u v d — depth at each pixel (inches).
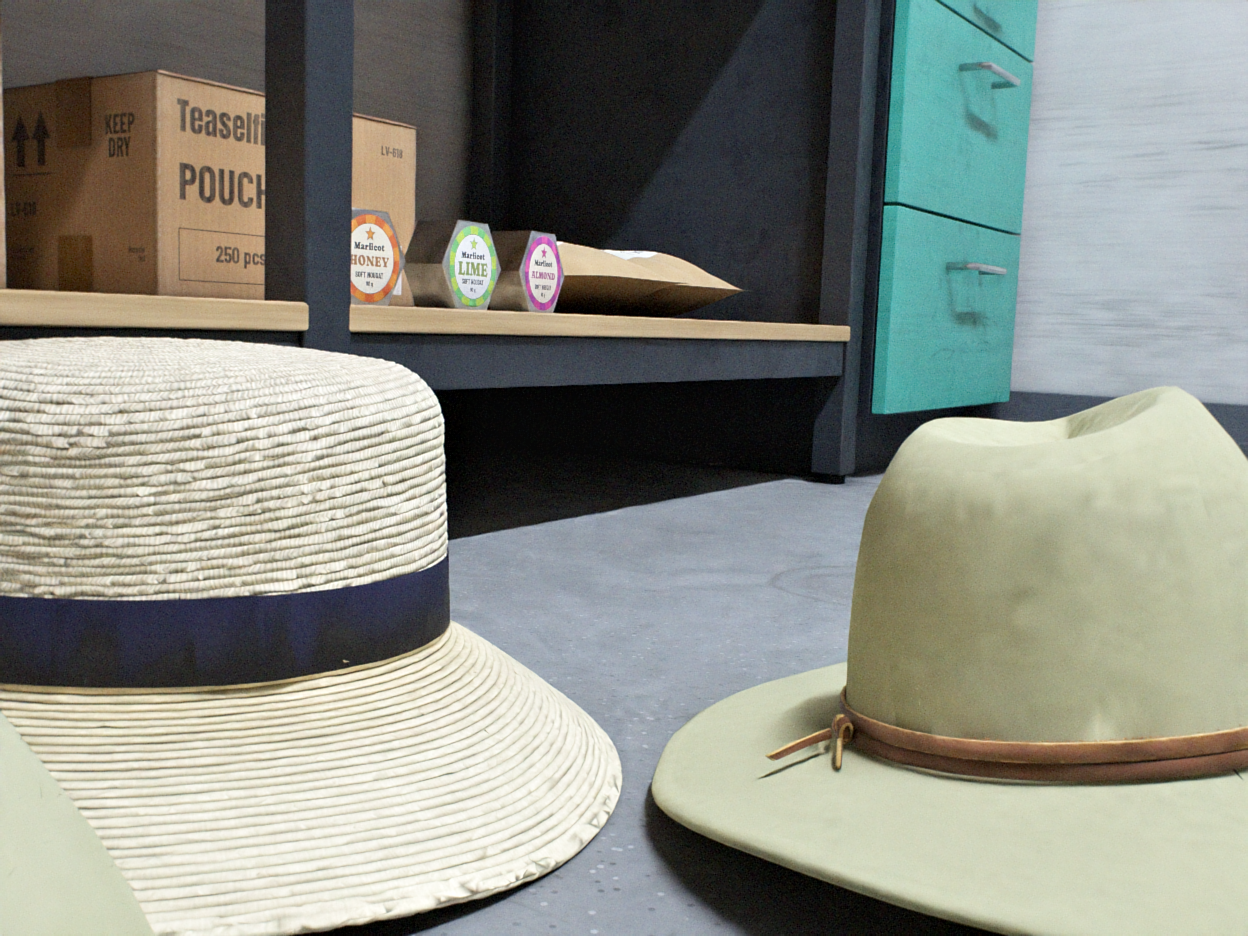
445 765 16.38
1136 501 15.66
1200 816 14.43
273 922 13.50
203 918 13.31
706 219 62.99
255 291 42.58
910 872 13.63
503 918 14.99
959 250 64.71
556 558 37.73
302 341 30.52
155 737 15.12
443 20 67.41
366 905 14.09
